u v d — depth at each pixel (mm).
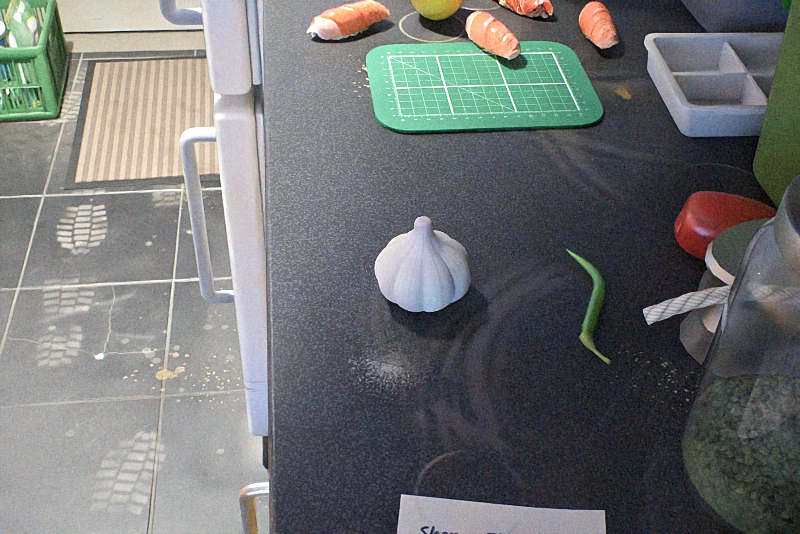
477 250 609
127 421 1636
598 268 600
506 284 586
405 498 465
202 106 2383
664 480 480
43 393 1676
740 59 790
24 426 1620
